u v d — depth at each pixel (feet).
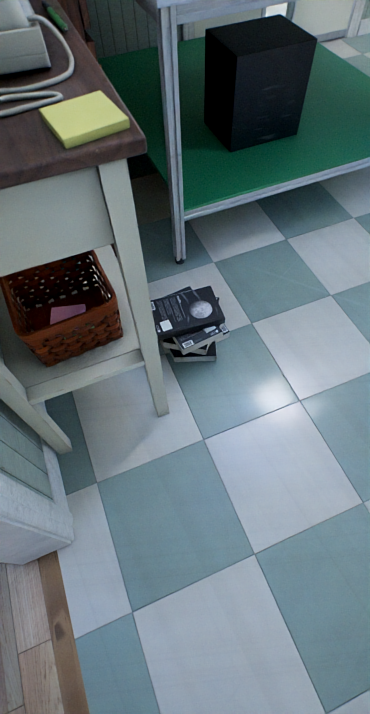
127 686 2.528
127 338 2.729
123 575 2.866
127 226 1.677
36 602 2.790
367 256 4.532
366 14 7.570
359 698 2.467
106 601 2.782
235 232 4.812
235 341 3.945
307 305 4.168
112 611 2.749
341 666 2.553
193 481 3.214
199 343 3.433
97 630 2.692
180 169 3.528
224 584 2.818
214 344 3.723
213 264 4.529
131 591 2.811
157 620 2.713
